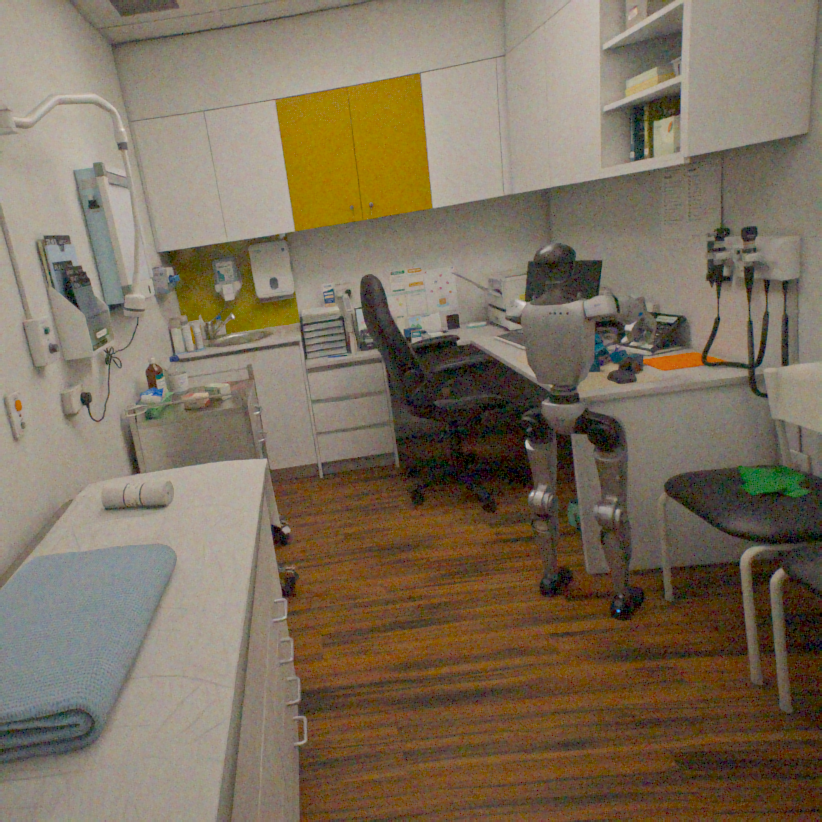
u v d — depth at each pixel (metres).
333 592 2.715
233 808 0.912
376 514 3.340
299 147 3.683
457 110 3.648
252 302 4.204
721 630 2.239
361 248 4.142
